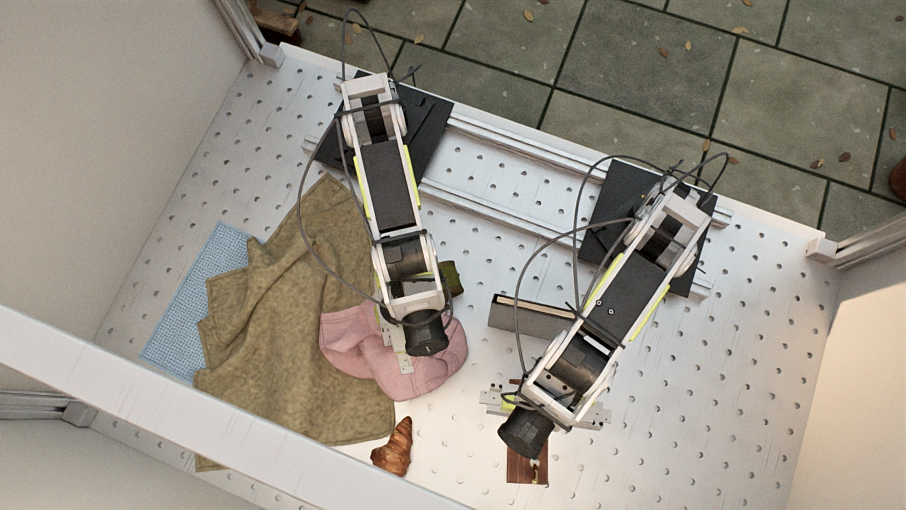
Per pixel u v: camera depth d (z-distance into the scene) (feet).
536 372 2.272
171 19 3.385
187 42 3.590
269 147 4.089
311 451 1.233
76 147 3.064
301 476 1.220
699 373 3.664
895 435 2.780
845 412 3.236
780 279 3.811
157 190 3.840
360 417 3.605
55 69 2.766
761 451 3.540
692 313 3.760
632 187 3.857
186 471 3.545
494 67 7.145
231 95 4.197
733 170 6.753
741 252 3.860
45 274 3.173
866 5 7.316
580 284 3.817
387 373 3.310
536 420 2.404
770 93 7.002
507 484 3.510
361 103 2.679
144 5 3.150
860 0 7.335
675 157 6.798
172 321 3.772
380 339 3.484
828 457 3.233
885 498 2.687
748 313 3.756
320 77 4.251
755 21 7.261
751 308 3.764
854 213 6.606
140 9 3.133
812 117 6.916
